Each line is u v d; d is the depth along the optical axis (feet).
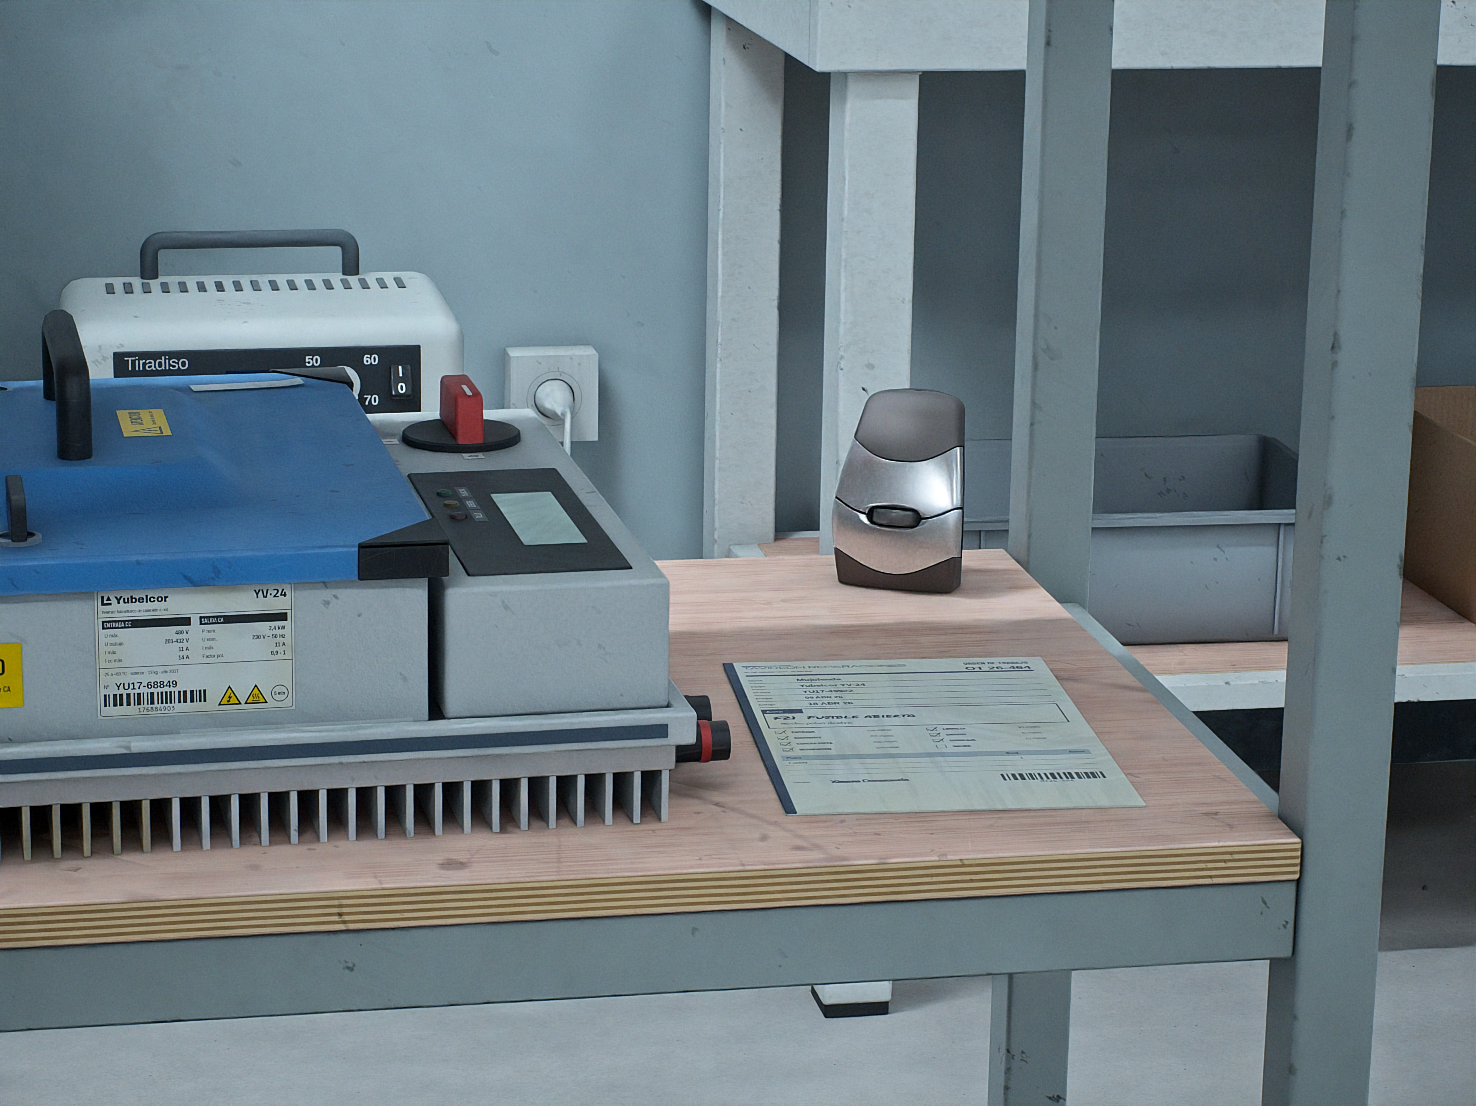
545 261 11.458
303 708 4.678
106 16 11.010
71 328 5.015
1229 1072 9.874
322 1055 9.885
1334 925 4.835
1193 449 11.382
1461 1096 9.745
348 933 4.587
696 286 11.571
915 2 9.467
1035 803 4.897
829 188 9.747
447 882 4.584
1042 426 6.028
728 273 11.322
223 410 5.338
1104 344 11.879
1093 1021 10.205
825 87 11.486
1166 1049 10.020
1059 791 4.947
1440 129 11.910
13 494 4.548
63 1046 9.917
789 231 11.582
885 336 9.709
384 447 5.139
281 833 4.745
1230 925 4.817
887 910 4.718
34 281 11.172
